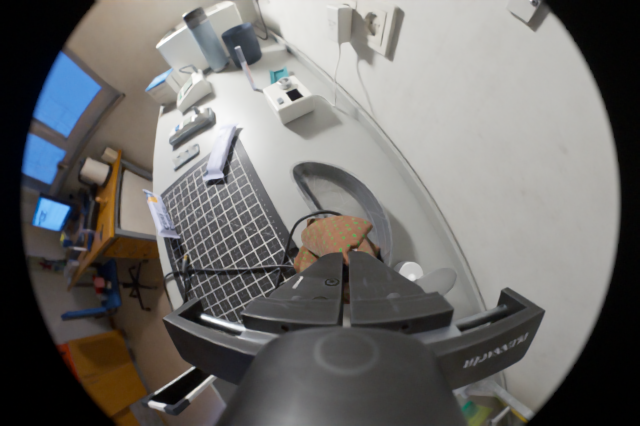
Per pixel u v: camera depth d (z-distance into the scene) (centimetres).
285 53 46.9
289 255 27.6
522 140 9.0
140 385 63.4
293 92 32.3
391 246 23.3
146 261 115.8
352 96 35.8
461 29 8.3
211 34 33.7
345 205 29.3
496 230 15.9
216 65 44.3
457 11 7.1
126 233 63.4
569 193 5.4
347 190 30.0
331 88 37.3
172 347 92.9
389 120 28.9
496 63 7.6
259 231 29.1
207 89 41.7
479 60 8.9
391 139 31.6
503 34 5.2
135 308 103.7
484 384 11.4
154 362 85.2
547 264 8.5
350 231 14.9
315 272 9.4
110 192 58.4
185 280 26.2
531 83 5.6
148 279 113.4
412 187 28.6
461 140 16.6
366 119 31.6
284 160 33.1
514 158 10.6
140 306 104.6
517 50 5.1
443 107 16.6
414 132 24.4
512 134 9.8
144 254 94.1
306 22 30.5
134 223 75.1
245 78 43.9
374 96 28.7
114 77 37.7
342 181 29.8
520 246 12.3
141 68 46.2
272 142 34.7
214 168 31.9
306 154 33.2
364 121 32.7
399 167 29.6
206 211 31.0
